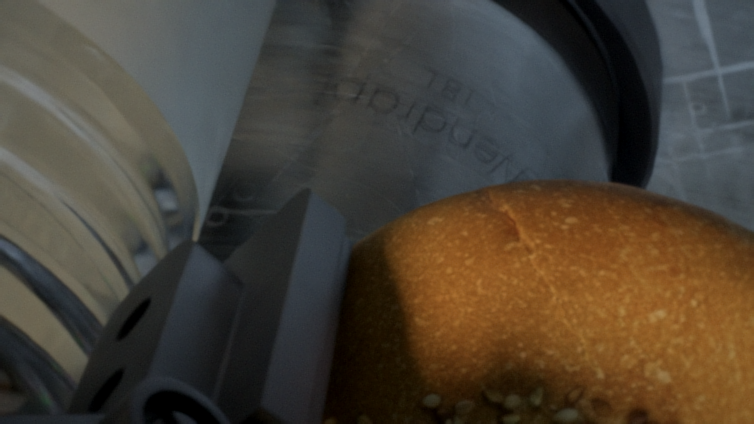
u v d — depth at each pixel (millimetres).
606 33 394
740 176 454
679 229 143
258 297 140
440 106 345
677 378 137
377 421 142
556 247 141
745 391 138
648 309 138
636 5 398
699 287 140
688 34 414
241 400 124
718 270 141
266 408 119
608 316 138
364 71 343
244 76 236
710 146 447
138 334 137
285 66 343
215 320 137
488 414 138
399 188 330
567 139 370
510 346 138
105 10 198
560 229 143
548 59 373
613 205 145
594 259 140
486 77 355
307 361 128
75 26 193
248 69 239
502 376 138
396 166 333
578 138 375
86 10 196
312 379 127
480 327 140
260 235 155
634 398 136
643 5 403
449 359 140
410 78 345
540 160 359
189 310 135
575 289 139
